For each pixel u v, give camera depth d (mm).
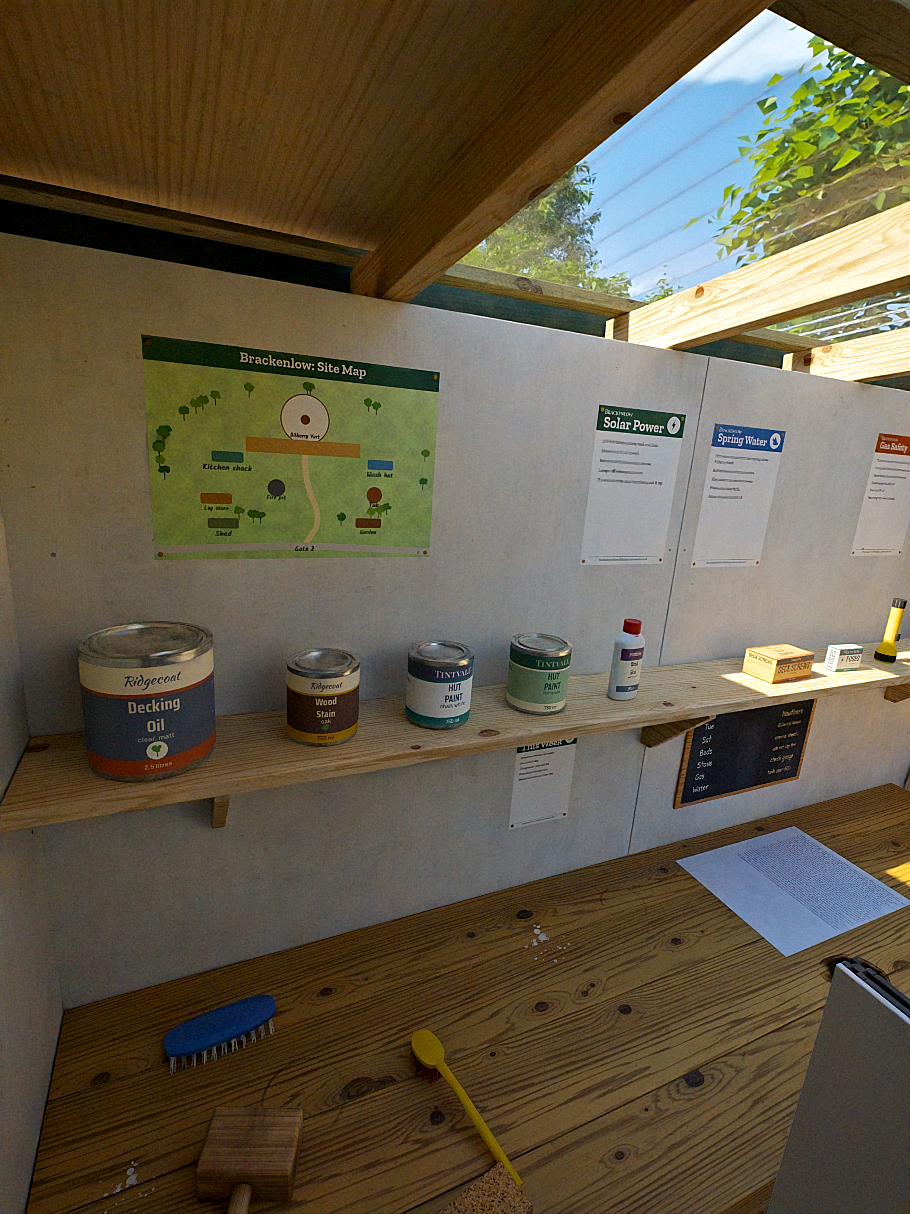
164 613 877
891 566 1589
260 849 1040
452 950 1132
